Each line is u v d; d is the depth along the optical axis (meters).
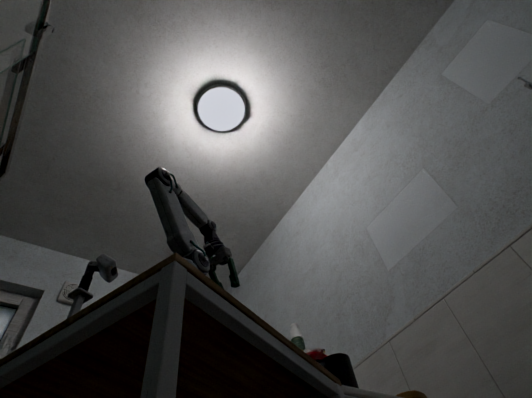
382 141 2.037
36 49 1.405
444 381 1.227
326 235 2.159
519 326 1.096
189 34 1.911
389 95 2.148
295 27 1.951
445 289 1.359
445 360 1.251
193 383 0.713
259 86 2.120
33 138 2.149
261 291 2.589
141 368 0.661
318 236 2.229
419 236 1.559
